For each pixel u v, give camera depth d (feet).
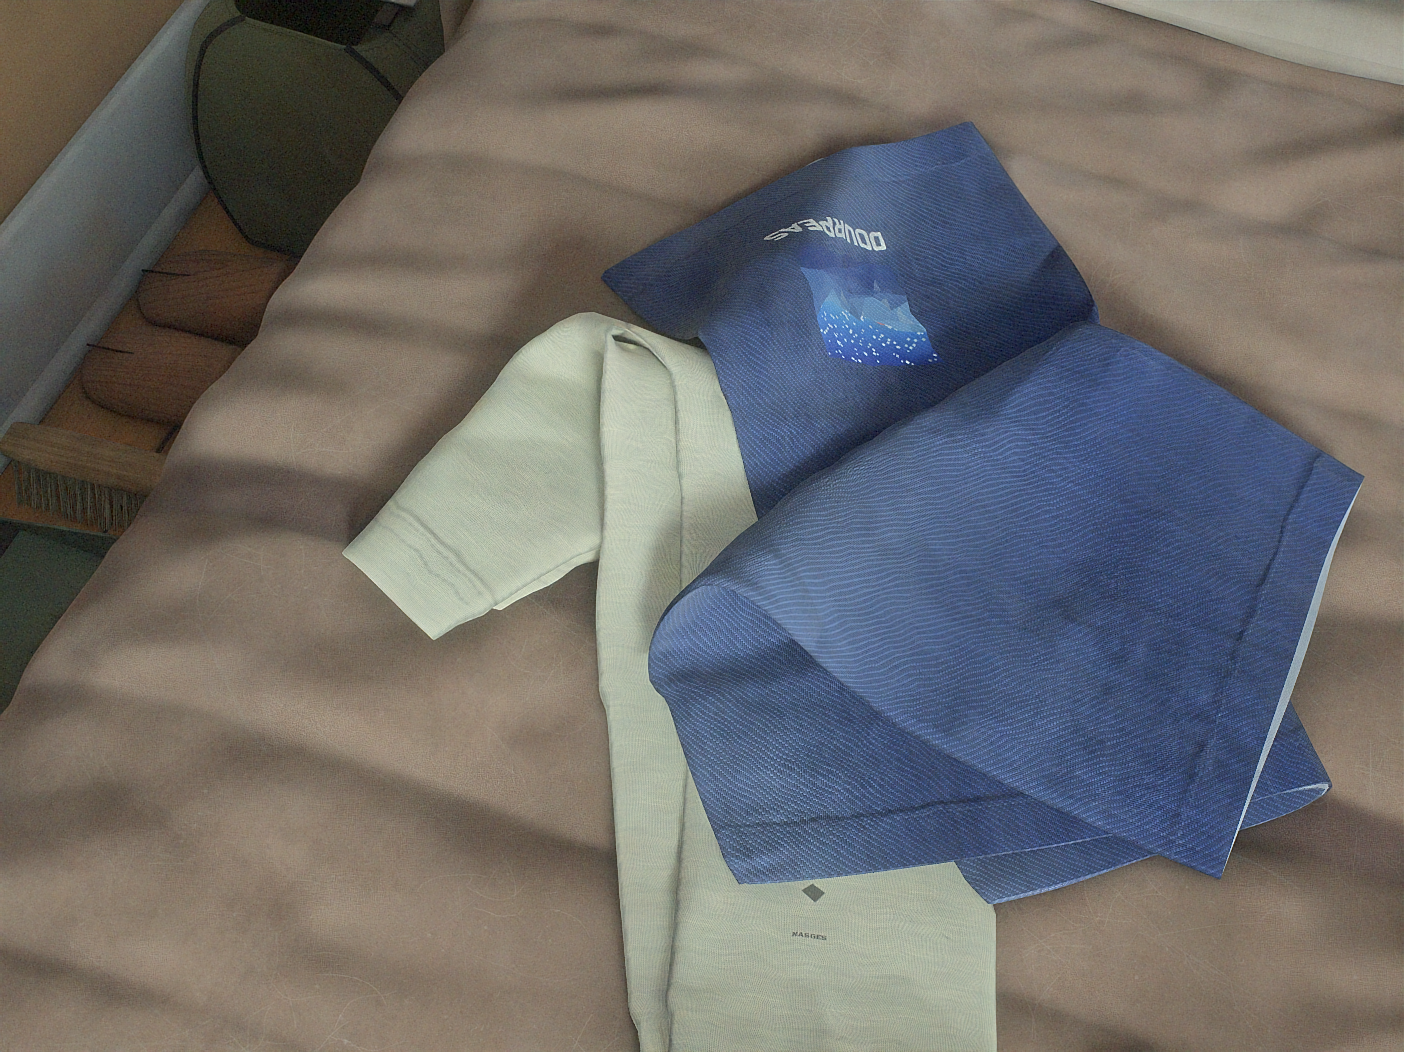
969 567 2.070
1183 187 2.534
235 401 2.240
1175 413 2.179
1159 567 2.093
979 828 1.895
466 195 2.428
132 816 1.860
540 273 2.336
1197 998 1.849
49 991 1.747
